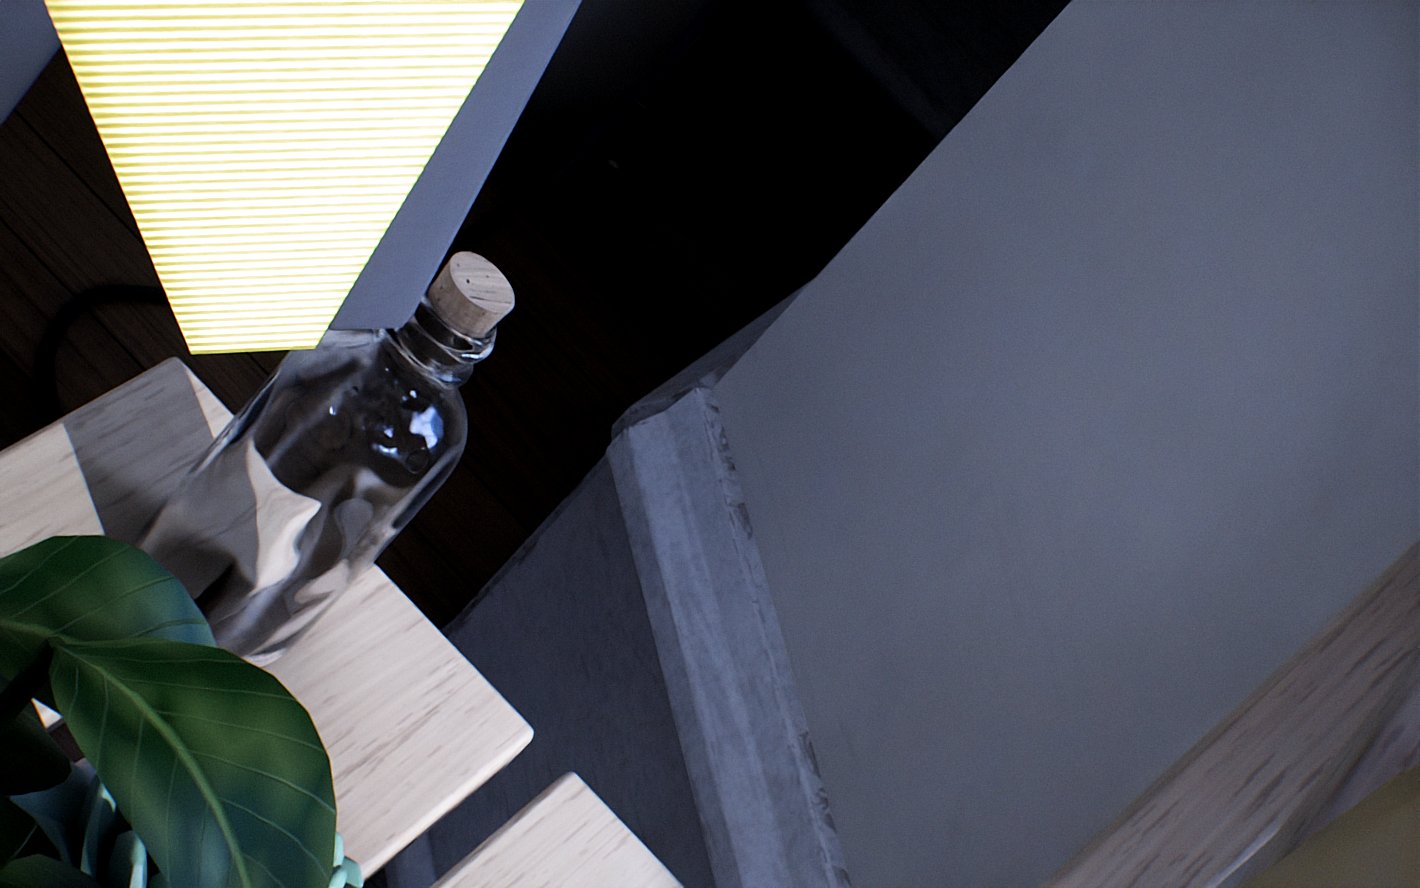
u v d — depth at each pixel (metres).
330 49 0.067
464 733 0.875
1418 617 0.775
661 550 1.395
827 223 1.984
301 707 0.520
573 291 1.801
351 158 0.071
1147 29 1.294
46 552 0.539
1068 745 1.223
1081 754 1.217
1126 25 1.303
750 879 1.302
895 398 1.342
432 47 0.068
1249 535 1.187
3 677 0.553
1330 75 1.218
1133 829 0.814
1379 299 1.173
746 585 1.367
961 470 1.303
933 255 1.349
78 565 0.540
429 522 1.623
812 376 1.383
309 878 0.512
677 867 1.341
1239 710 0.801
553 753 1.418
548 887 0.858
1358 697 0.785
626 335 1.805
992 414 1.299
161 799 0.497
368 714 0.859
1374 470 1.154
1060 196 1.304
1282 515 1.178
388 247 0.077
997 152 1.338
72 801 0.676
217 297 0.076
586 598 1.430
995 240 1.324
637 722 1.383
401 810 0.845
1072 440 1.264
